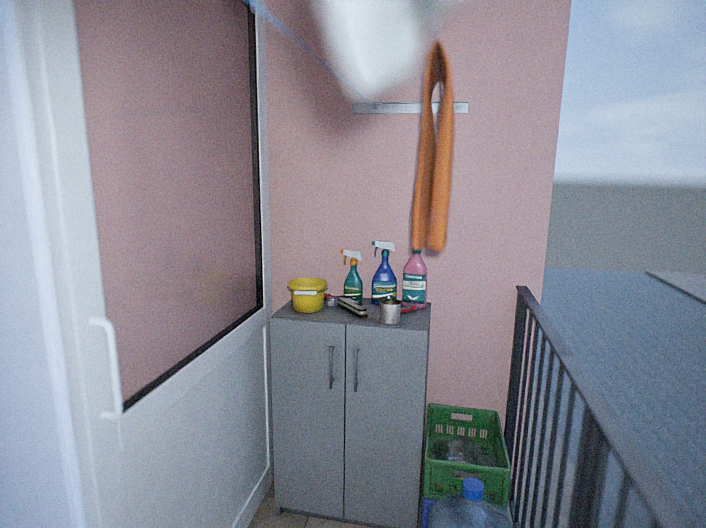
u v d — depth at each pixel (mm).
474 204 1785
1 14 782
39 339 912
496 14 1633
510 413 1870
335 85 1804
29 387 945
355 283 1863
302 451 1774
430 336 1934
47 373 926
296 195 1931
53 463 975
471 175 1765
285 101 1859
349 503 1778
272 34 1815
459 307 1882
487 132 1721
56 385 940
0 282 903
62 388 947
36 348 919
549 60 1628
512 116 1691
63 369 942
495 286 1833
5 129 828
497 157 1732
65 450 972
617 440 777
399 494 1722
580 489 921
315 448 1759
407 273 1795
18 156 833
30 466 992
